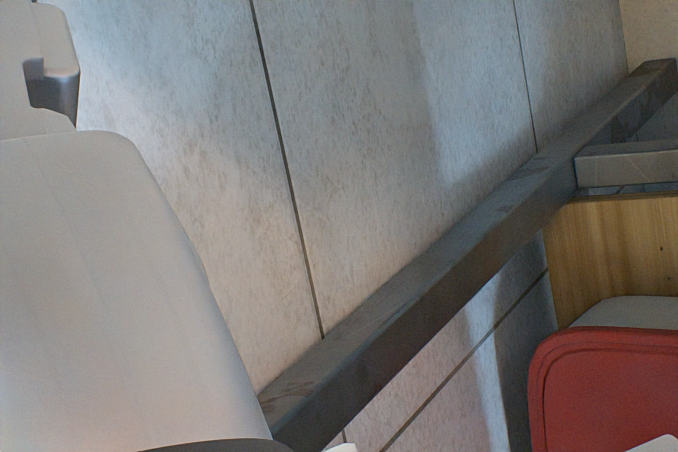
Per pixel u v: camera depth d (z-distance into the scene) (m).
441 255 0.790
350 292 0.758
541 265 1.020
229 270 0.653
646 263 0.938
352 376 0.664
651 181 0.935
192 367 0.146
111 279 0.150
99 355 0.142
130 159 0.169
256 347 0.672
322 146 0.737
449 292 0.768
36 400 0.137
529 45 1.016
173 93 0.620
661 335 0.850
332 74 0.750
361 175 0.775
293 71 0.714
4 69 0.186
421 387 0.832
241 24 0.672
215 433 0.142
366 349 0.678
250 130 0.675
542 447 0.919
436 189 0.863
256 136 0.679
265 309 0.680
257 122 0.681
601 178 0.951
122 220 0.158
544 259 1.026
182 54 0.627
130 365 0.142
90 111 0.568
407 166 0.828
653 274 0.938
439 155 0.869
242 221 0.665
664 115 1.225
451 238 0.819
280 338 0.692
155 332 0.147
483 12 0.941
